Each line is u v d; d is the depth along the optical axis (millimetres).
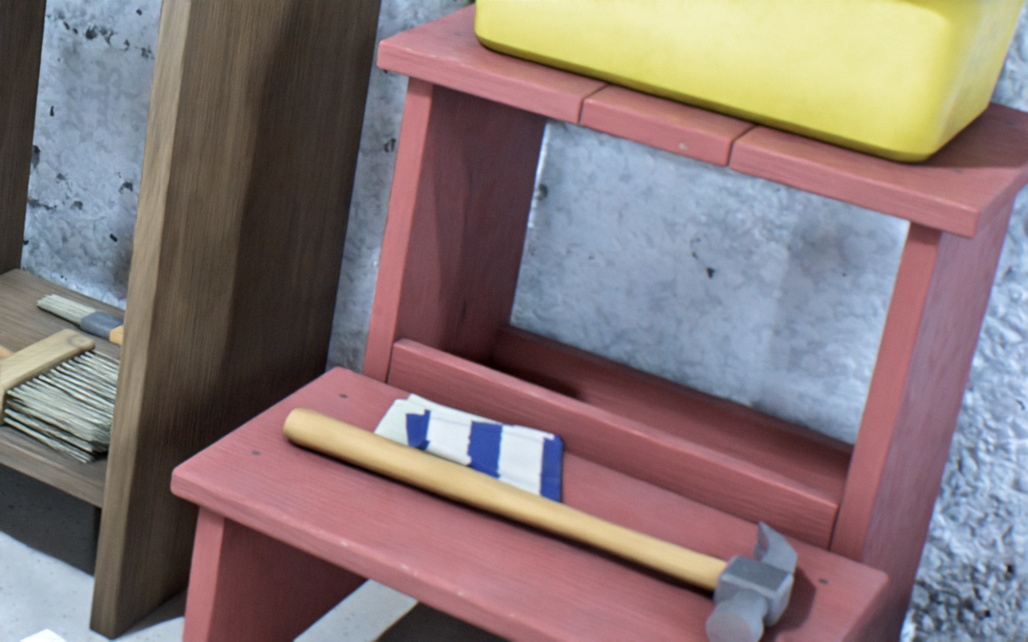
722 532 1372
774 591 1257
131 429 1577
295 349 1760
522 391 1474
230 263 1622
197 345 1614
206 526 1388
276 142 1630
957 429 1557
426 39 1479
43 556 1742
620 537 1314
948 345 1405
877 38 1297
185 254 1559
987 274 1456
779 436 1575
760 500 1388
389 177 1795
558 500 1379
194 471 1382
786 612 1286
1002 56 1395
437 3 1731
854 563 1350
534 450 1441
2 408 1683
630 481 1426
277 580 1476
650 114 1366
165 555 1667
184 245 1554
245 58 1553
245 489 1366
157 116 1502
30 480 1859
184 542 1689
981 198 1272
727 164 1340
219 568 1393
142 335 1552
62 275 2037
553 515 1334
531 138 1645
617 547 1312
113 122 1952
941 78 1290
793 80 1337
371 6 1701
